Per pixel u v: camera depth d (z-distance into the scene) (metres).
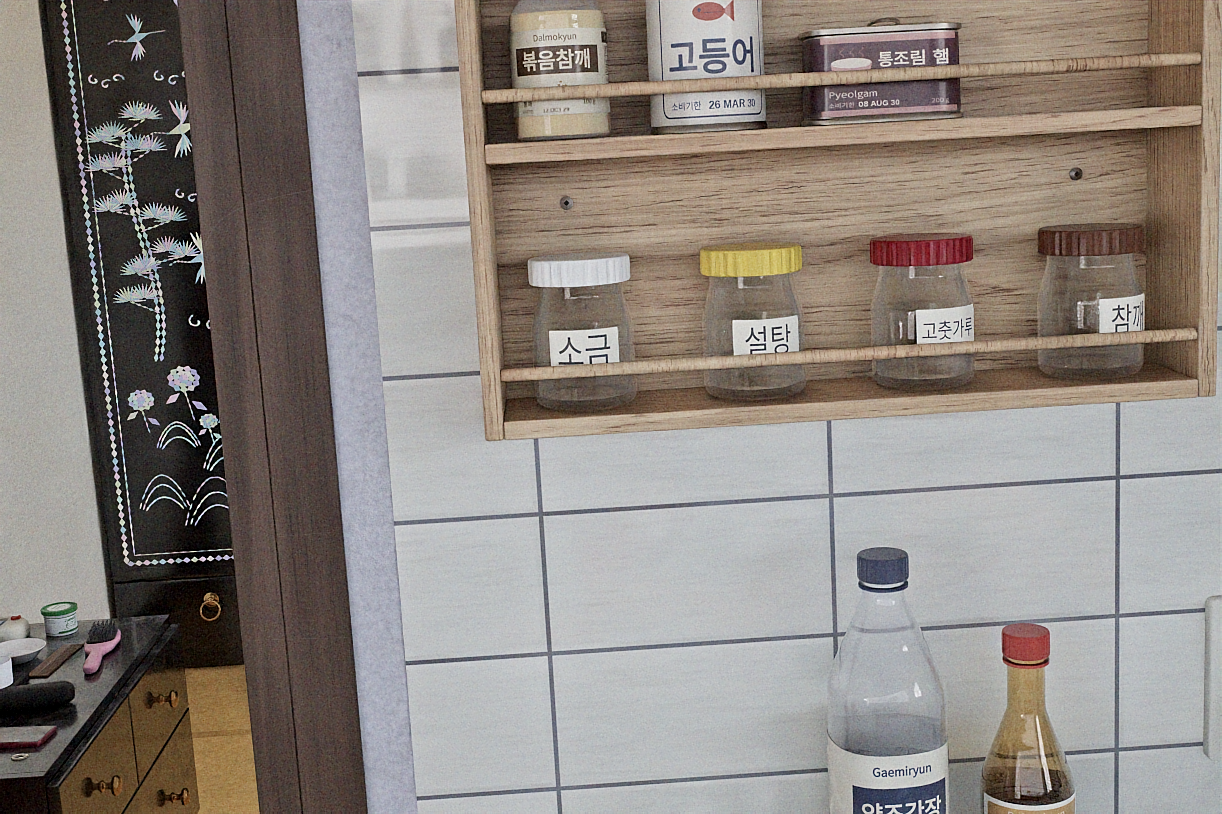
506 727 1.062
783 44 0.987
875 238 0.977
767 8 0.983
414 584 1.041
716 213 1.004
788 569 1.051
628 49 0.984
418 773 1.065
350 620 1.041
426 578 1.041
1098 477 1.049
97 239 3.971
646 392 1.012
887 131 0.915
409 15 0.976
